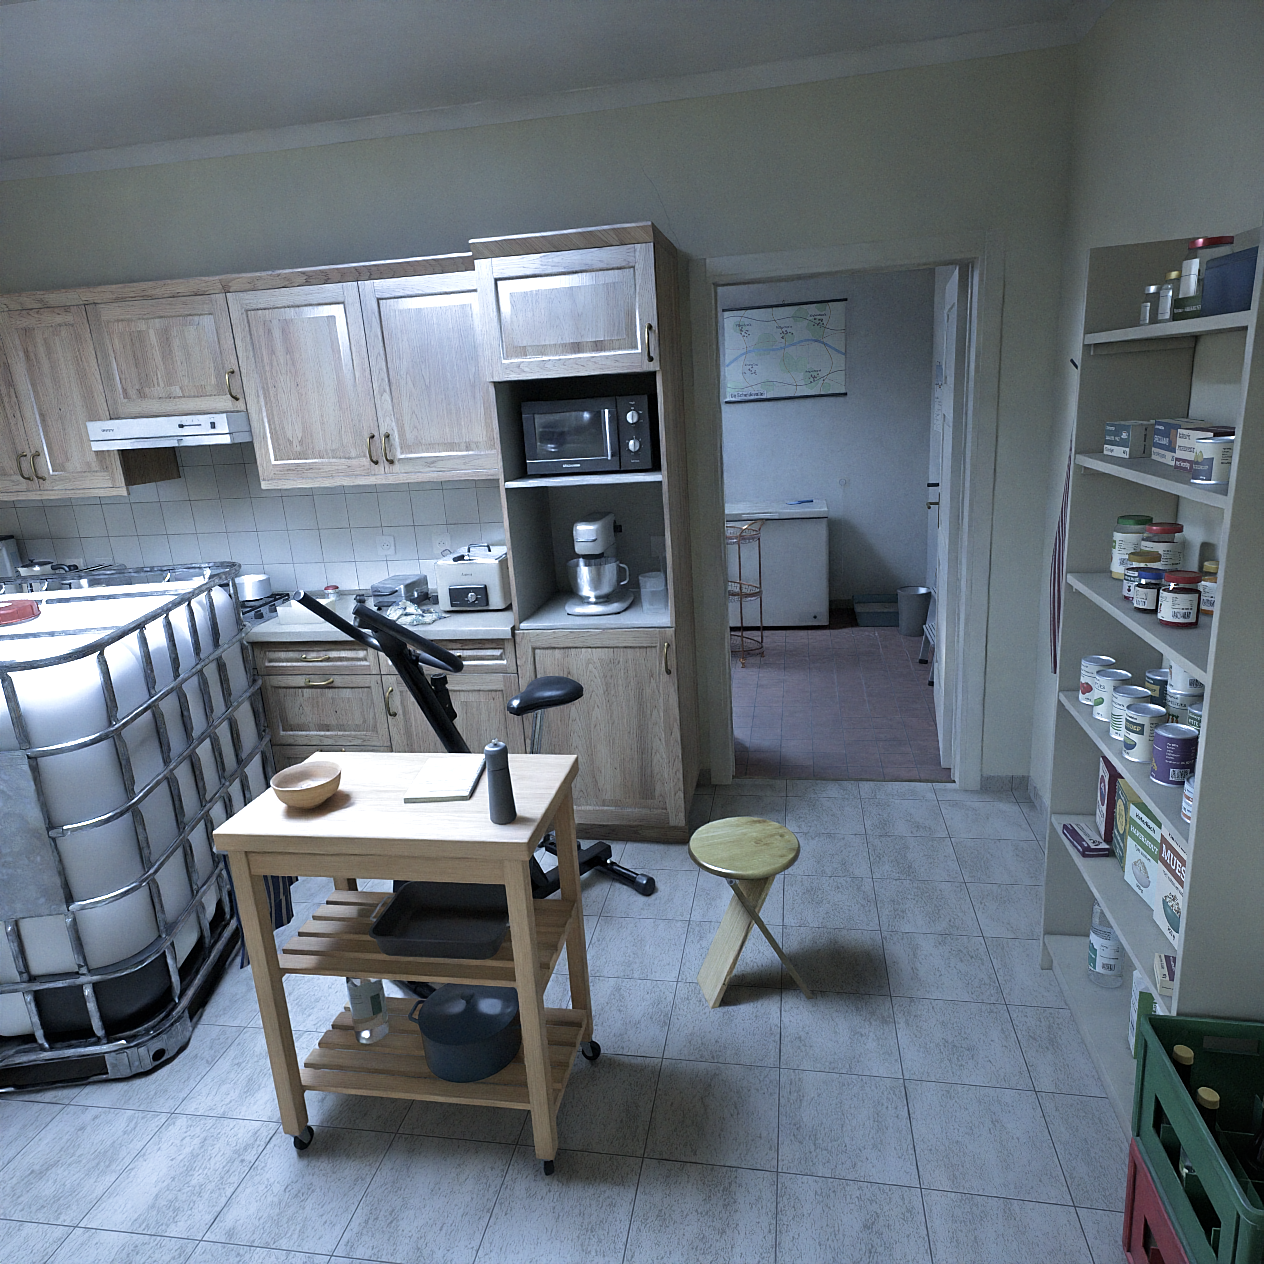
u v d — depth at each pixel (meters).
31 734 2.138
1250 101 1.821
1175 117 2.172
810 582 5.971
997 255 3.100
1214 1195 1.363
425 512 3.745
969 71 2.976
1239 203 1.863
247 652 3.180
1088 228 2.805
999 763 3.602
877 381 6.125
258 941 1.933
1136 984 2.040
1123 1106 1.938
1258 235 1.748
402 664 2.430
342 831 1.823
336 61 2.770
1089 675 2.207
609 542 3.299
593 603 3.283
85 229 3.682
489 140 3.304
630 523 3.583
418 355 3.230
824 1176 1.948
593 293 2.829
